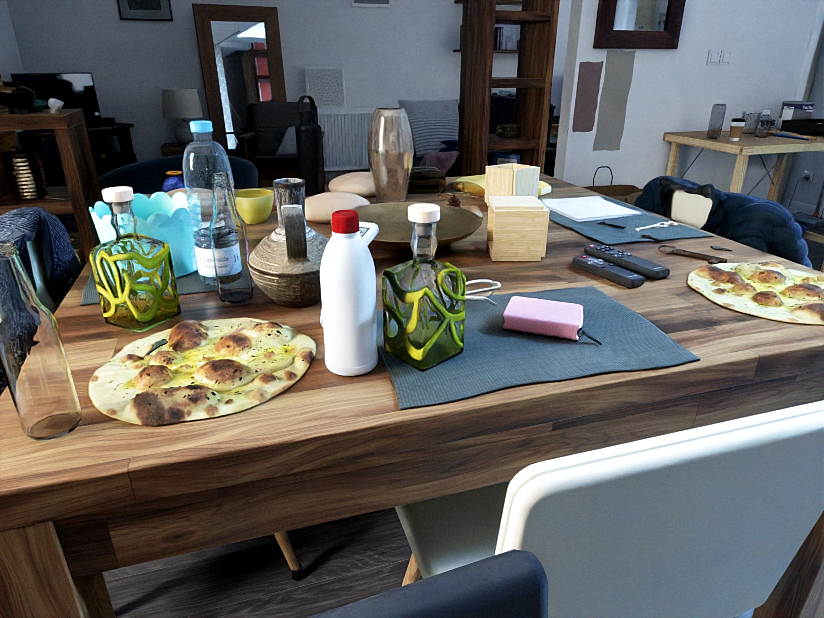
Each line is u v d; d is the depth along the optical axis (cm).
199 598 128.9
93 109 476.7
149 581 133.0
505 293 97.7
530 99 319.5
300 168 164.2
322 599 128.7
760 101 333.7
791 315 88.3
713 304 93.6
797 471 59.4
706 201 149.0
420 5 535.6
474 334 82.5
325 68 530.3
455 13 547.9
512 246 112.1
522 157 336.2
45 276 120.0
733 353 77.9
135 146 509.3
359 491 66.1
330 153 552.8
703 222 149.8
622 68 298.9
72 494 54.6
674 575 63.5
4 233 109.3
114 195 78.1
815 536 106.7
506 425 68.2
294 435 60.6
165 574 134.9
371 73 546.0
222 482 59.2
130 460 56.7
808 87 428.7
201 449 58.3
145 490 56.9
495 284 92.5
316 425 62.2
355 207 133.4
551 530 50.9
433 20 544.3
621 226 134.1
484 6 282.3
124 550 59.6
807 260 129.9
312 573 135.3
